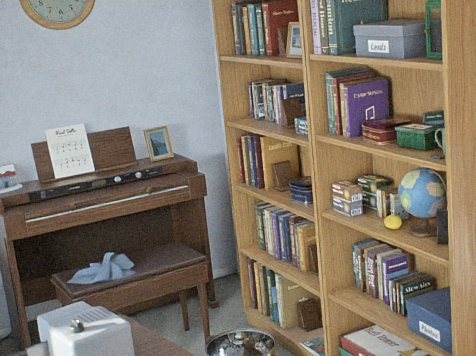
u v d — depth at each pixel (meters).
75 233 4.231
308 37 3.011
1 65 3.961
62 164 4.088
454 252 2.496
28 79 4.035
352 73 3.062
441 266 2.995
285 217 3.675
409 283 2.977
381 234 2.845
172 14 4.331
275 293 3.833
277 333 3.773
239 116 3.848
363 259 3.214
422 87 2.885
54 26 4.013
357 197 3.072
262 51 3.536
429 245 2.689
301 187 3.425
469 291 2.558
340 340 3.352
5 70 3.974
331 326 3.316
